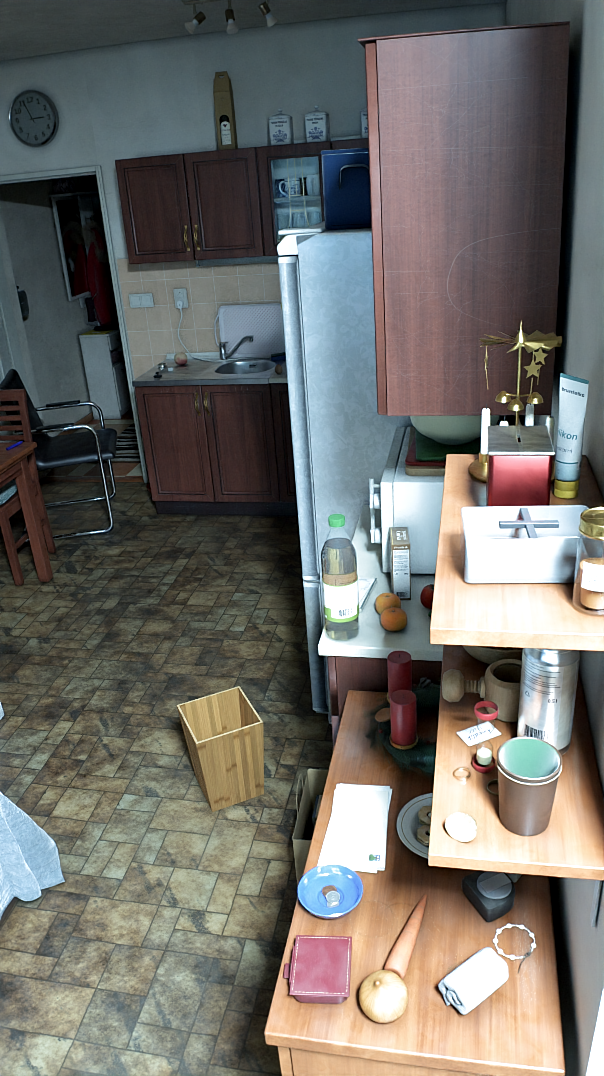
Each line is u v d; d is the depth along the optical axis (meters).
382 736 1.548
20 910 2.214
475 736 1.018
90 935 2.126
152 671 3.292
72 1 3.152
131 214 4.305
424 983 1.097
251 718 2.545
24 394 4.076
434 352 1.417
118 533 4.623
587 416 1.120
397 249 1.352
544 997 1.062
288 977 1.112
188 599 3.838
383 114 1.264
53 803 2.609
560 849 0.840
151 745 2.855
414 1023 1.043
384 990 1.031
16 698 3.174
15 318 5.222
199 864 2.336
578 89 1.219
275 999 1.090
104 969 2.027
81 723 2.999
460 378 1.428
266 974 1.988
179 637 3.524
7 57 4.261
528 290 1.340
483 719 0.922
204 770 2.438
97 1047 1.831
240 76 4.178
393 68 1.232
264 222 4.188
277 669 3.246
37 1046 1.839
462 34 1.193
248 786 2.547
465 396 1.441
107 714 3.041
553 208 1.277
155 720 2.988
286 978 1.119
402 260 1.359
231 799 2.541
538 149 1.243
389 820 1.388
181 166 4.141
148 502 5.039
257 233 4.220
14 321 5.183
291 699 3.054
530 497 0.895
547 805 0.842
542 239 1.301
